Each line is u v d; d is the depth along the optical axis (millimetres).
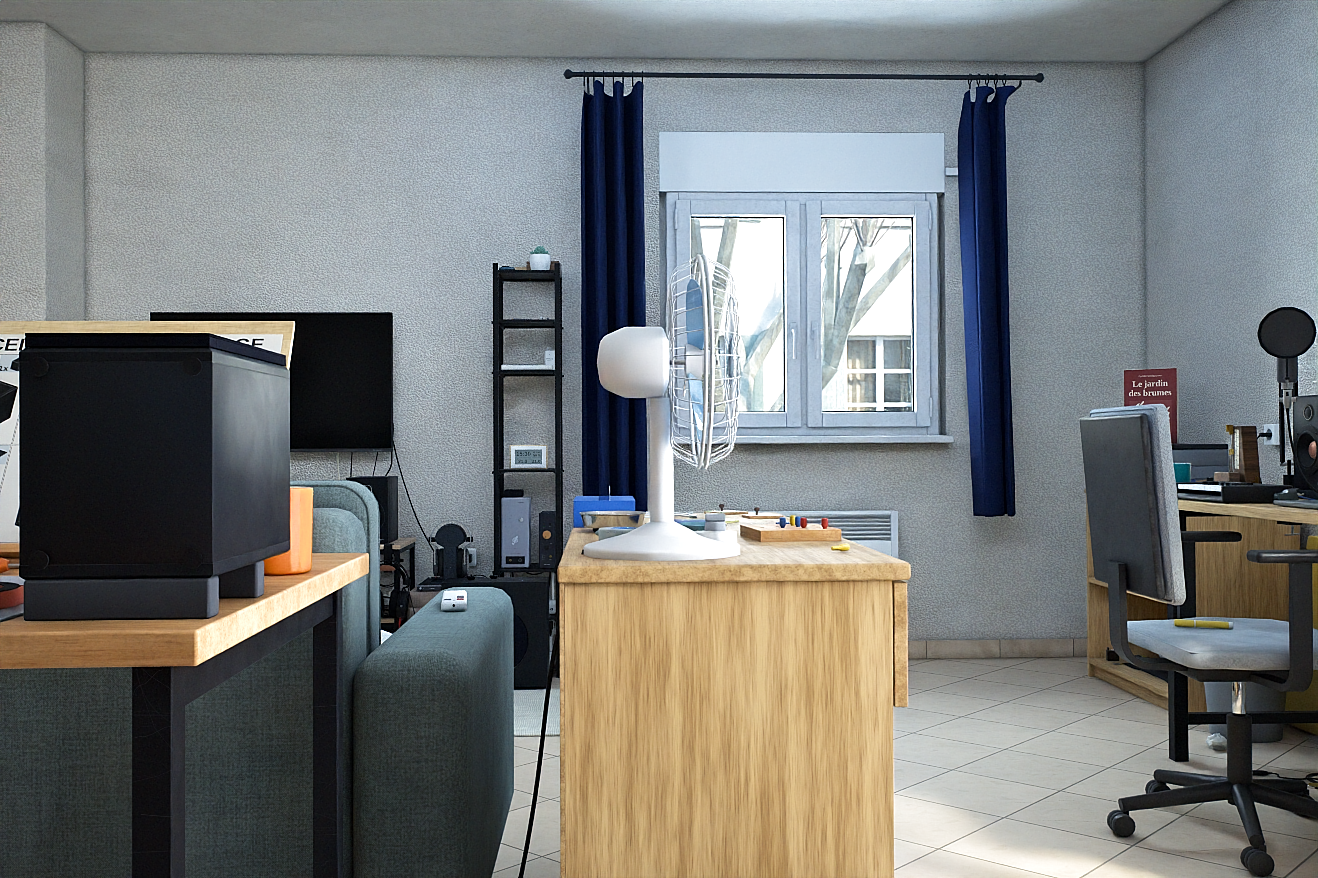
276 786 1717
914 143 5186
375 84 5085
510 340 5103
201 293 5048
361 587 1832
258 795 1716
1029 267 5202
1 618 1009
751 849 1575
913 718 4032
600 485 4767
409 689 1726
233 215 5056
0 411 1552
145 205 5040
